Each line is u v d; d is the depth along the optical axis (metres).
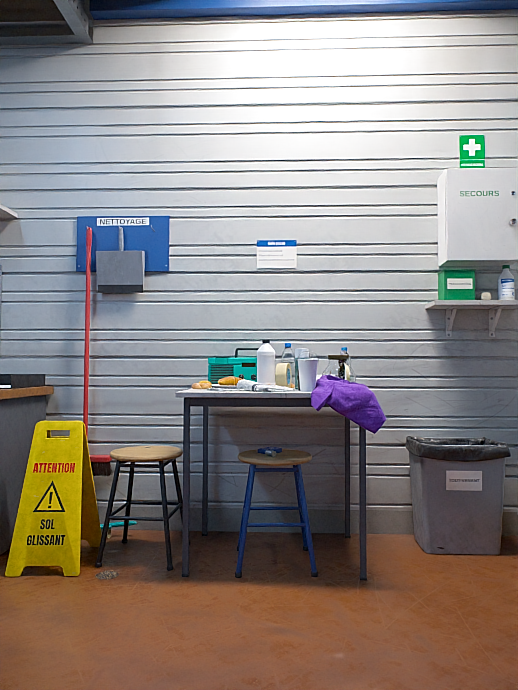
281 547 2.474
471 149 2.731
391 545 2.506
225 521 2.715
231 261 2.765
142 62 2.827
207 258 2.771
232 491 2.720
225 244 2.775
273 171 2.781
